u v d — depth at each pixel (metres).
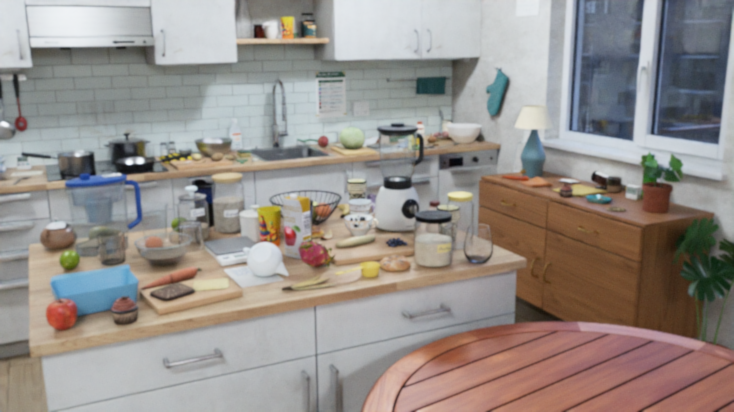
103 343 1.632
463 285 2.088
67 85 3.863
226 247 2.211
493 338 1.952
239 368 1.821
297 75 4.433
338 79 4.559
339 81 4.565
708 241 3.017
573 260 3.320
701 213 3.085
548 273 3.499
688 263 2.850
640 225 2.938
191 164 3.755
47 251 2.271
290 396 1.905
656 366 1.777
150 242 2.241
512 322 2.204
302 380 1.912
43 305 1.804
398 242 2.246
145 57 4.015
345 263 2.111
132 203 3.591
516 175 3.983
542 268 3.538
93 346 1.624
